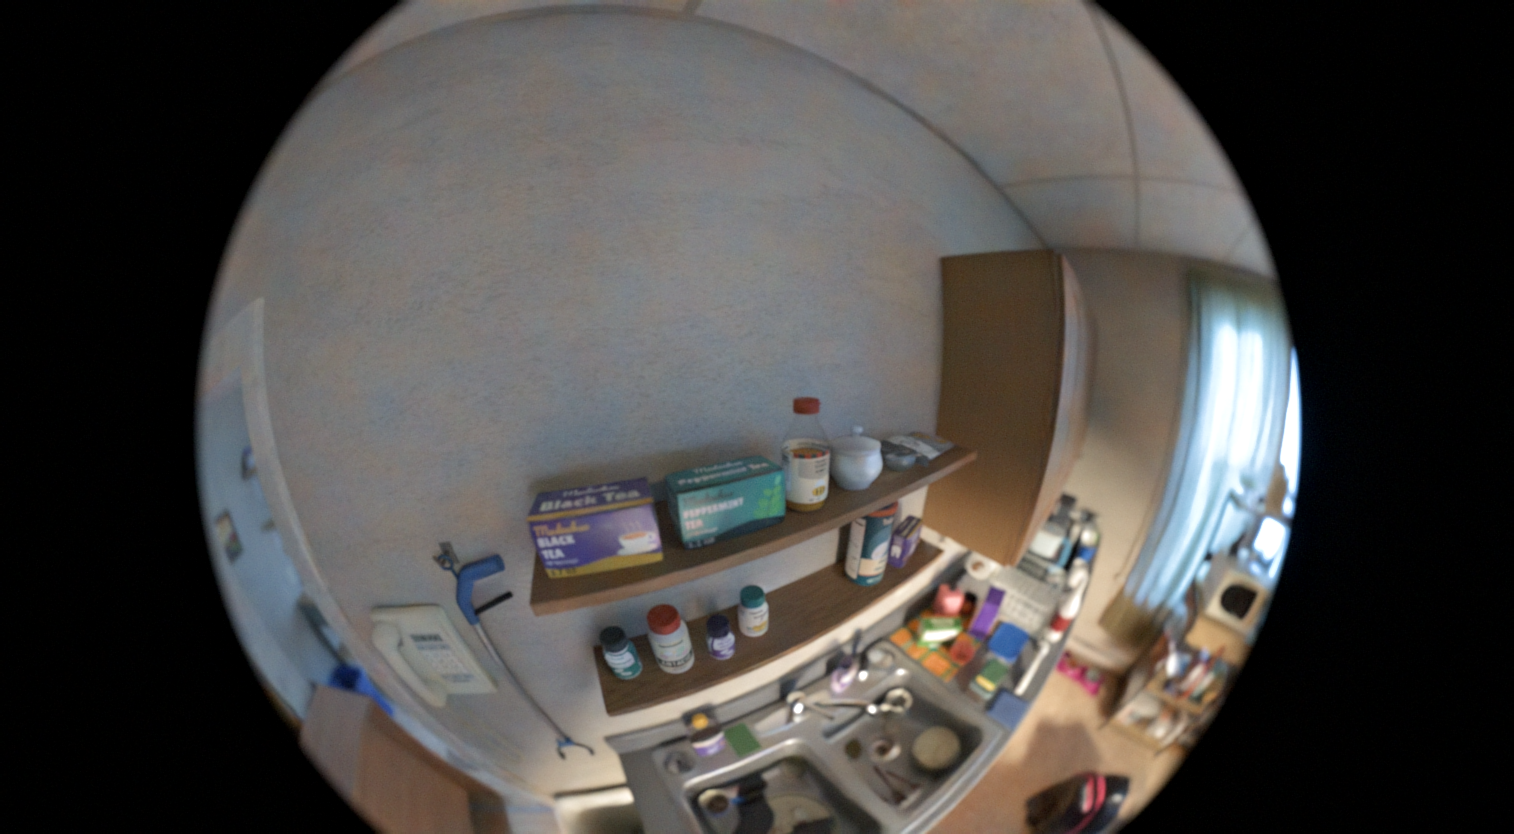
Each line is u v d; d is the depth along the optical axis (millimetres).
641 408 424
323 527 186
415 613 272
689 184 373
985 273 561
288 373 125
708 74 319
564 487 395
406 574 282
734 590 577
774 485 375
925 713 675
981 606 802
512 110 218
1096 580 1082
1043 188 645
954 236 676
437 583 313
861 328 574
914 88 411
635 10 201
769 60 347
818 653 795
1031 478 543
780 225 452
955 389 706
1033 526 601
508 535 366
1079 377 630
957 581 912
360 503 234
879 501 439
